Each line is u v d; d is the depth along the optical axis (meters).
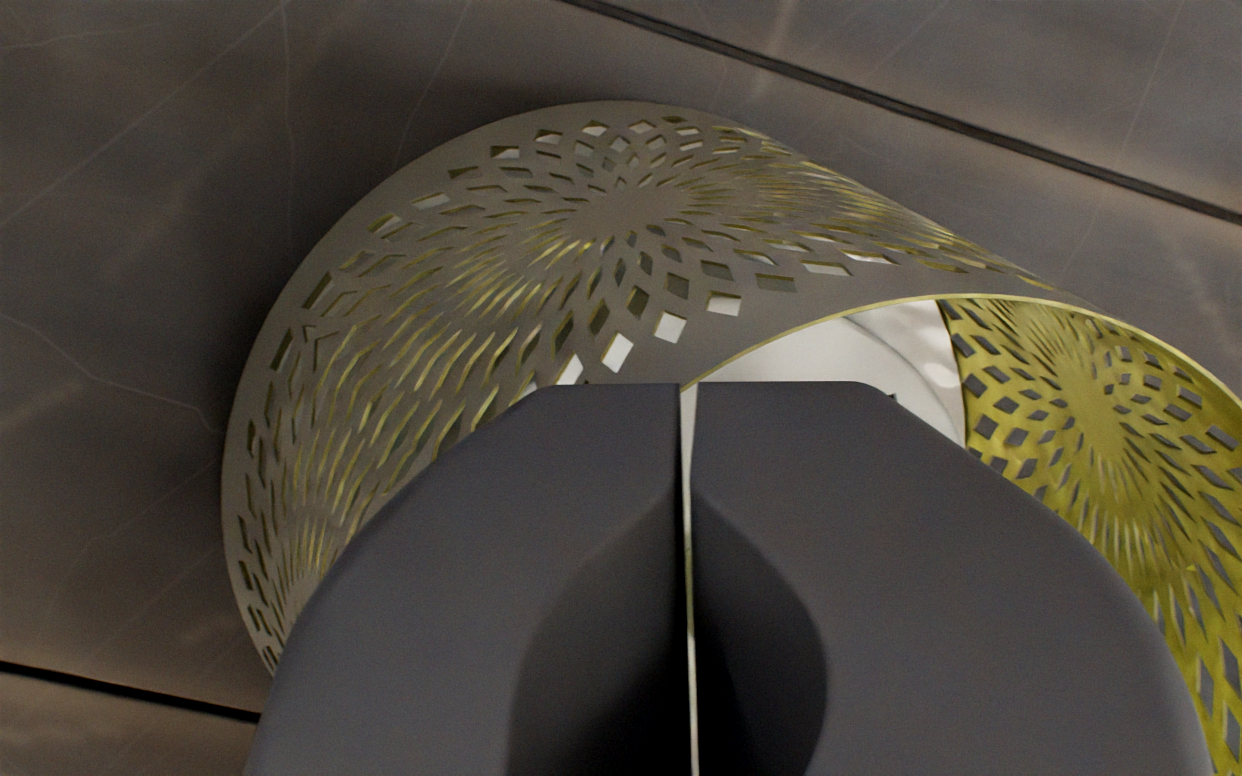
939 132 0.374
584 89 0.356
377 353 0.313
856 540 0.205
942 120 0.378
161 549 0.354
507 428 0.229
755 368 0.325
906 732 0.182
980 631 0.192
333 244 0.345
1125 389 0.318
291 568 0.319
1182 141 0.387
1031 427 0.355
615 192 0.314
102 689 0.357
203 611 0.358
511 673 0.189
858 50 0.367
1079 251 0.386
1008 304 0.339
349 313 0.328
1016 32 0.374
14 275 0.338
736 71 0.362
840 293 0.268
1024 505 0.211
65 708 0.356
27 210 0.336
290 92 0.343
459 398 0.289
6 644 0.351
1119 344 0.304
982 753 0.180
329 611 0.197
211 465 0.353
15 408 0.343
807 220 0.295
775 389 0.236
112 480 0.349
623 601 0.212
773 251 0.284
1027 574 0.199
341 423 0.312
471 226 0.321
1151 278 0.391
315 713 0.186
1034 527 0.207
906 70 0.370
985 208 0.380
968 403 0.373
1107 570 0.200
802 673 0.200
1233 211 0.393
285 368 0.336
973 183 0.378
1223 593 0.316
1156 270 0.391
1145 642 0.190
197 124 0.340
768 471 0.218
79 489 0.348
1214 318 0.397
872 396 0.234
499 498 0.215
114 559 0.352
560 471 0.220
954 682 0.186
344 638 0.194
